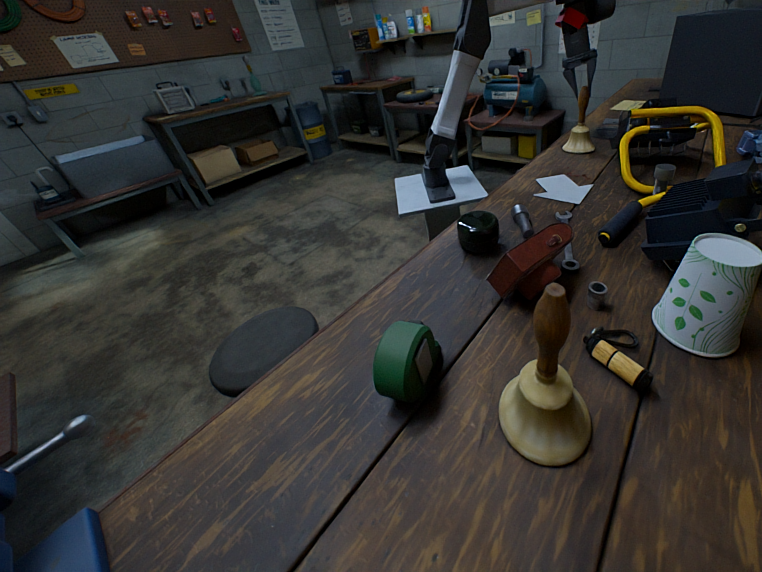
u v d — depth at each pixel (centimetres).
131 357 157.6
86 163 243.1
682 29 97.2
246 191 333.6
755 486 23.5
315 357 37.6
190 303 187.9
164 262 230.8
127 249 254.2
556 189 66.4
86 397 140.8
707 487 23.7
